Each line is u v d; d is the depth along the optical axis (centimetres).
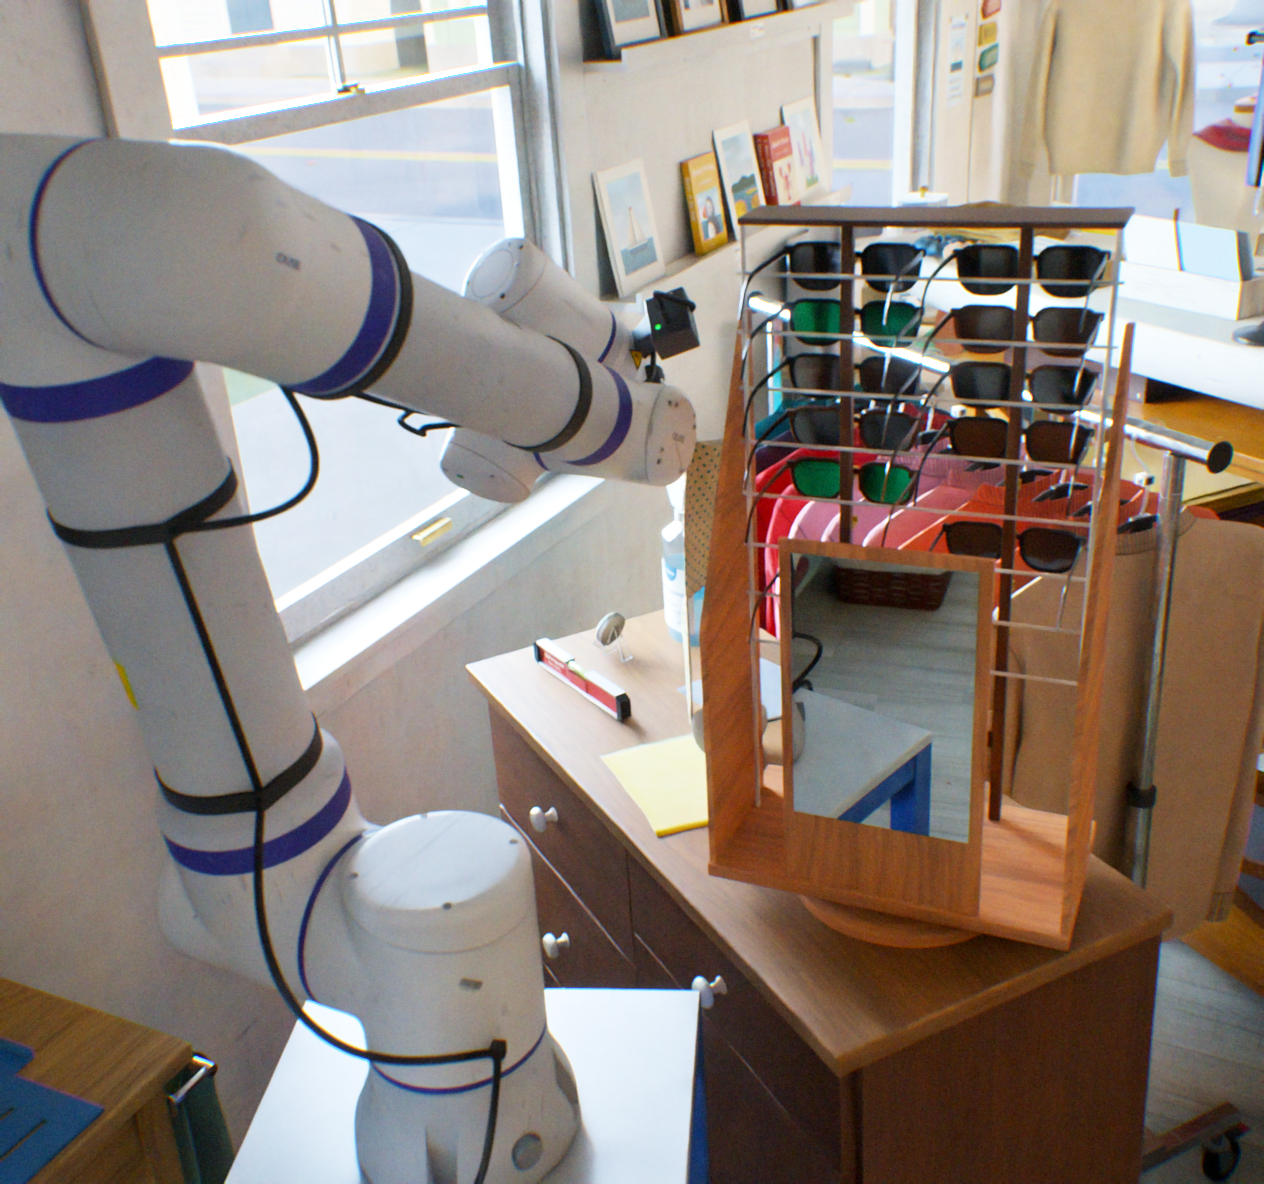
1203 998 275.0
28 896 191.2
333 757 124.1
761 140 360.9
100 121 183.7
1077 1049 152.6
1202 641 192.5
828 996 140.3
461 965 115.1
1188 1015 271.1
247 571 111.0
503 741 207.1
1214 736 200.5
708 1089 170.9
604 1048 138.9
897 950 145.9
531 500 294.4
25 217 90.0
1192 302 244.6
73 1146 147.2
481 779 288.2
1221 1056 261.7
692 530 176.5
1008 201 596.5
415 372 106.0
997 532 147.0
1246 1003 273.5
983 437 143.6
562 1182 124.9
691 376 349.0
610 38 279.7
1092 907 150.6
